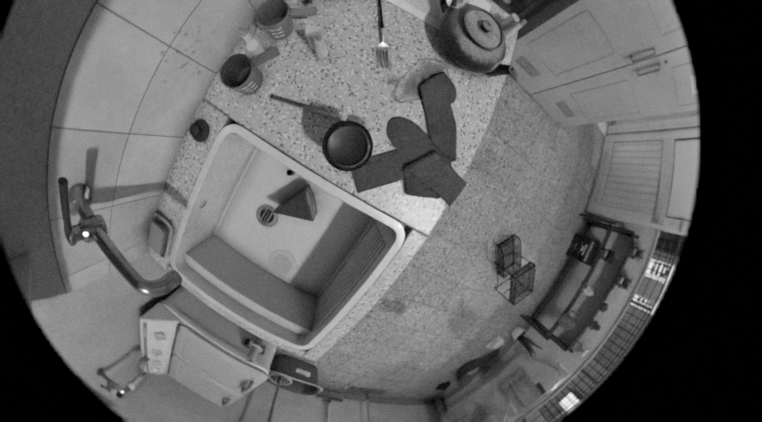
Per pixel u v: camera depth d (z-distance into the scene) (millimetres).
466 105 388
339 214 575
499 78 390
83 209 142
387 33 393
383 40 385
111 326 200
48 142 87
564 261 1200
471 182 1236
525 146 1243
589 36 496
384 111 388
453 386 1145
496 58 327
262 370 443
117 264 138
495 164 1239
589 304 621
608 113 671
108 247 143
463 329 1190
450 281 1211
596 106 742
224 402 397
